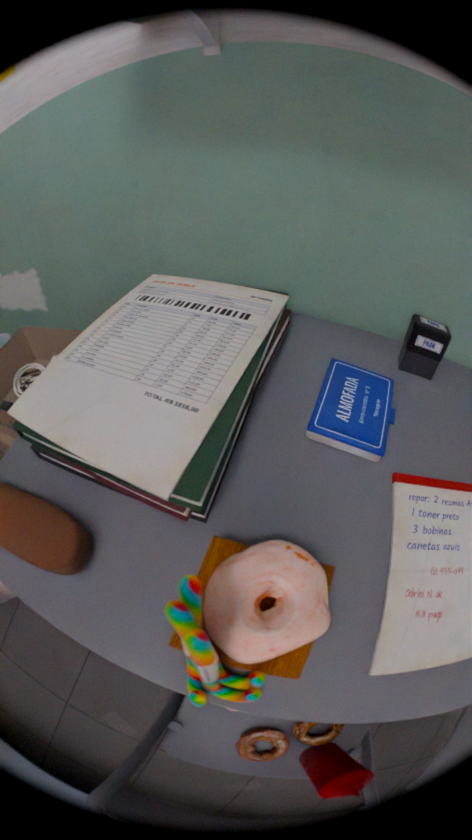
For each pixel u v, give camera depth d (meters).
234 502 0.288
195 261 0.475
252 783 0.358
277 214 0.366
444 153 0.175
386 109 0.161
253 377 0.309
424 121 0.147
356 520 0.270
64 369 0.310
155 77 0.189
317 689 0.171
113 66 0.152
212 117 0.255
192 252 0.462
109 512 0.283
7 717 0.405
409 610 0.201
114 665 0.702
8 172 0.353
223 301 0.375
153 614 0.222
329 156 0.265
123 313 0.370
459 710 0.380
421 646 0.174
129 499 0.292
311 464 0.310
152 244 0.469
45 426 0.262
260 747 0.275
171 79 0.194
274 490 0.295
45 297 0.657
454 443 0.315
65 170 0.360
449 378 0.385
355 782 0.094
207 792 0.317
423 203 0.260
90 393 0.285
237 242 0.424
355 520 0.270
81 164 0.348
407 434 0.327
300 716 0.154
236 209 0.379
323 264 0.405
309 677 0.180
